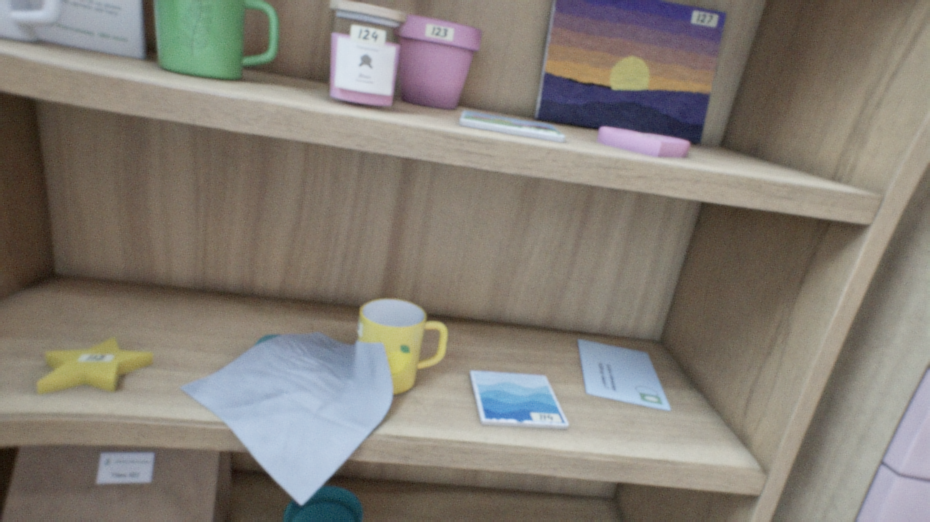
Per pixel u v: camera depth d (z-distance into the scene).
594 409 0.735
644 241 0.908
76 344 0.691
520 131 0.562
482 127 0.561
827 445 0.694
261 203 0.840
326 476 0.589
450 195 0.857
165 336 0.735
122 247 0.847
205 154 0.810
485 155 0.514
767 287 0.709
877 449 0.631
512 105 0.819
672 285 0.938
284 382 0.654
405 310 0.727
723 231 0.821
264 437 0.590
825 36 0.671
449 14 0.772
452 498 1.010
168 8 0.545
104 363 0.636
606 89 0.778
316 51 0.775
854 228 0.587
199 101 0.480
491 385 0.734
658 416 0.745
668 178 0.535
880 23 0.601
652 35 0.775
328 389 0.666
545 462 0.637
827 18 0.674
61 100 0.473
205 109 0.483
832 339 0.607
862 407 0.652
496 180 0.855
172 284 0.872
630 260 0.917
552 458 0.636
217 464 0.779
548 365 0.824
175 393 0.630
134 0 0.624
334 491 0.859
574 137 0.640
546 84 0.768
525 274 0.912
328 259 0.877
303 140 0.497
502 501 1.023
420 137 0.504
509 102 0.817
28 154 0.772
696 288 0.874
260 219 0.848
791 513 0.740
